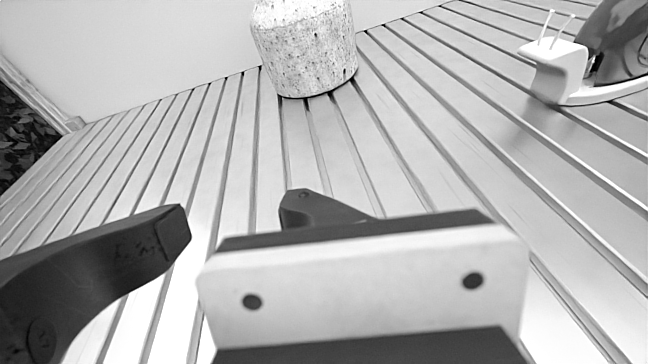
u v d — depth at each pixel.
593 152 0.253
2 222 0.465
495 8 0.550
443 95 0.383
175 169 0.443
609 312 0.169
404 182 0.289
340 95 0.463
